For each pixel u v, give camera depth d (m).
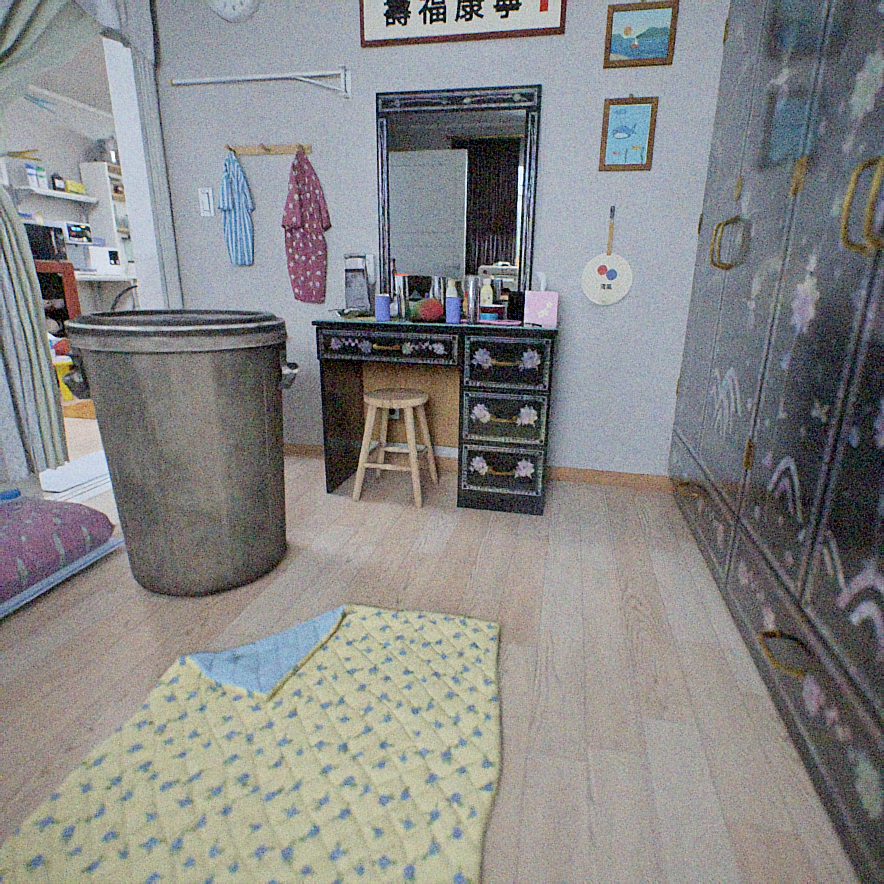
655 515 2.030
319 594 1.473
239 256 2.363
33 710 1.061
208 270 2.462
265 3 2.107
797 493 0.991
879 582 0.724
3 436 1.717
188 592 1.413
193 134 2.307
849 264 0.867
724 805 0.897
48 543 1.465
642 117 1.940
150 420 1.257
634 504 2.129
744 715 1.087
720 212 1.675
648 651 1.271
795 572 0.976
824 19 1.029
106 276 4.469
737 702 1.121
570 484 2.328
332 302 2.380
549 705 1.102
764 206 1.283
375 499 2.123
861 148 0.855
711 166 1.836
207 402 1.287
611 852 0.818
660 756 0.988
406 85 2.081
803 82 1.106
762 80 1.367
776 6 1.304
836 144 0.942
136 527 1.367
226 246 2.413
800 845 0.835
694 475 1.753
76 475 2.283
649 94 1.924
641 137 1.957
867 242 0.817
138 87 2.185
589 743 1.012
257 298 2.449
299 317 2.432
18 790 0.896
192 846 0.801
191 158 2.337
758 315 1.268
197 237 2.430
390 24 2.019
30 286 1.762
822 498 0.898
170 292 2.431
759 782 0.940
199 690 1.103
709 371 1.663
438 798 0.882
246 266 2.419
